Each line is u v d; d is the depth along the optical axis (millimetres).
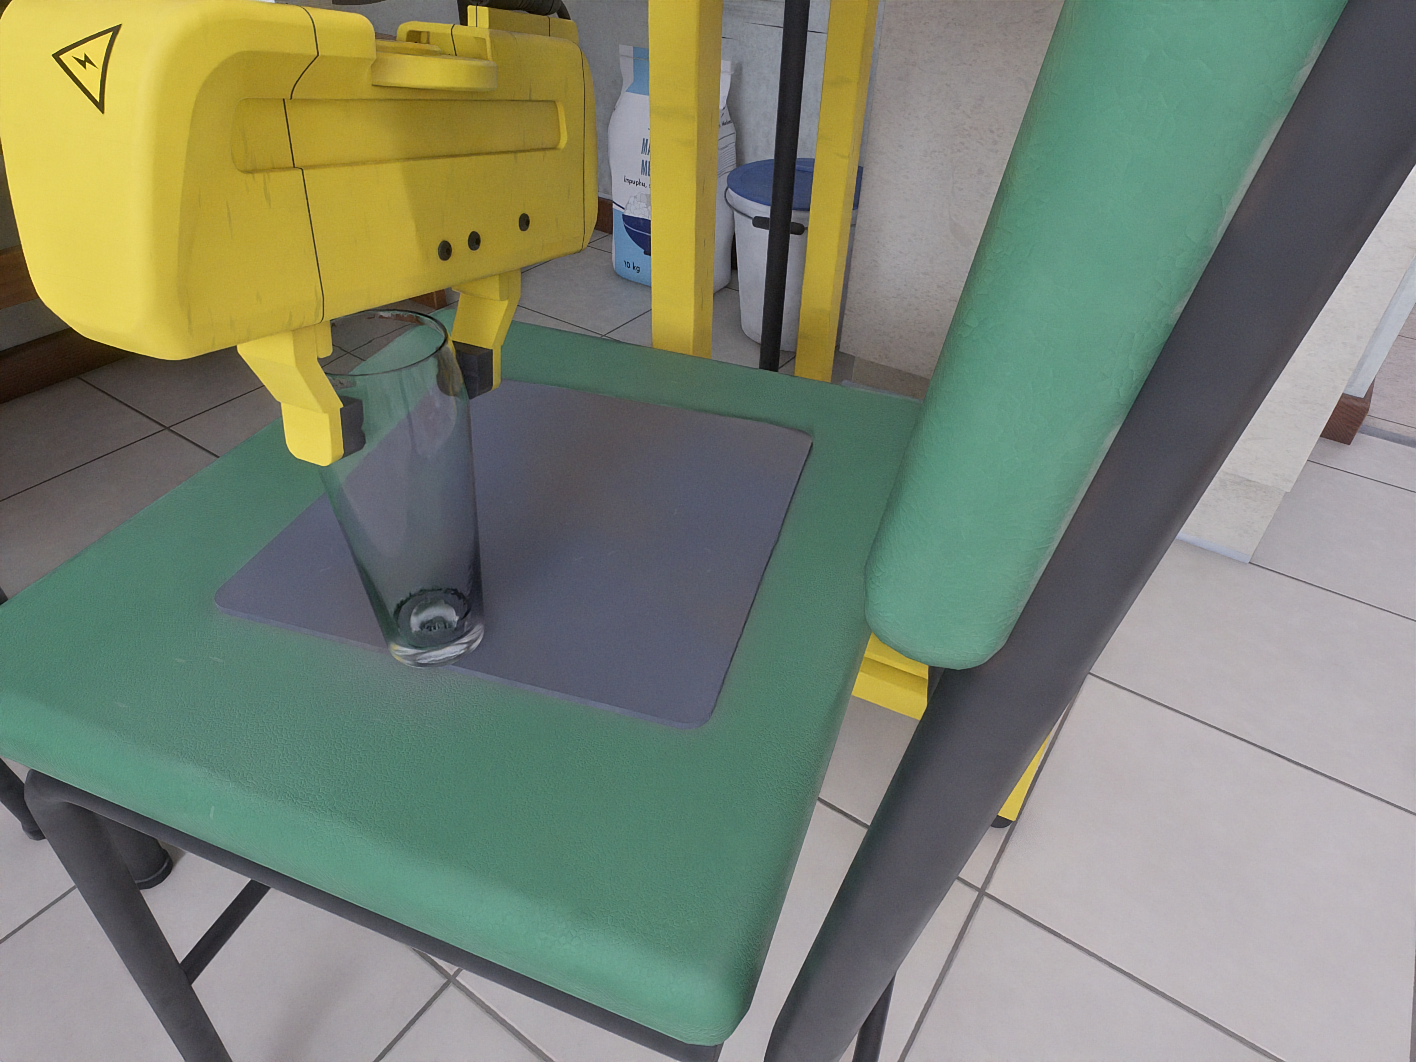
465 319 329
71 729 339
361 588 397
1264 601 1123
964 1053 696
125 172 178
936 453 130
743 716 349
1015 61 987
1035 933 774
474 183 277
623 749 336
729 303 1797
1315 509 1282
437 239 268
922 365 1241
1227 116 93
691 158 620
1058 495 126
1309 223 99
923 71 1047
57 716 343
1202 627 1083
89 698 349
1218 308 108
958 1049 698
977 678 157
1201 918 788
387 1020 706
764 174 1578
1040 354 114
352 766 327
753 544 428
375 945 753
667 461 483
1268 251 102
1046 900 799
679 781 325
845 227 981
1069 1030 712
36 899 778
